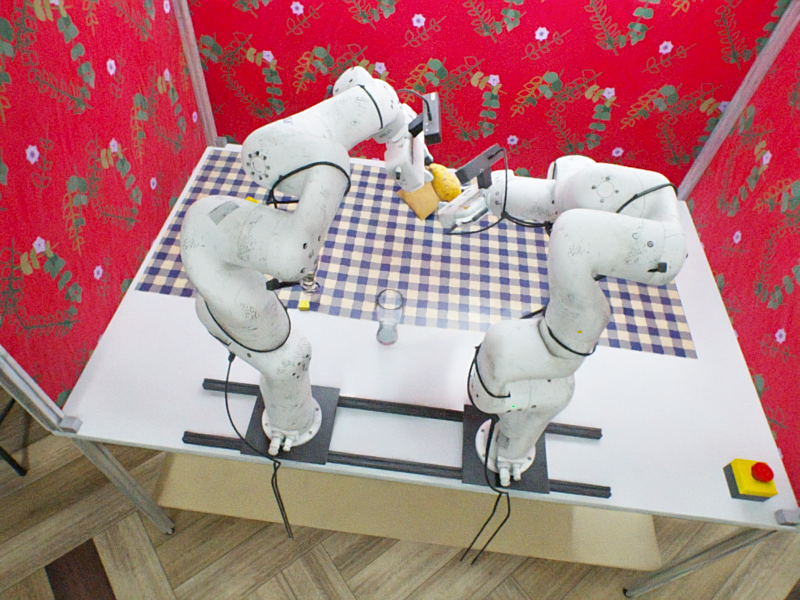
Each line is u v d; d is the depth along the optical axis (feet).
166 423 3.743
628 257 2.230
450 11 4.512
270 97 5.344
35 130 3.174
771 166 4.306
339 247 4.924
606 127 5.178
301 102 5.349
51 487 6.042
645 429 3.909
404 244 4.993
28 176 3.163
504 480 3.404
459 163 5.702
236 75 5.198
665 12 4.322
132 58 4.116
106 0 3.698
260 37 4.875
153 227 4.795
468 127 5.354
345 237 5.011
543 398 2.847
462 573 5.705
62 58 3.329
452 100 5.146
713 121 5.000
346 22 4.683
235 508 5.293
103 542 5.707
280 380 2.936
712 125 5.033
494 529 5.296
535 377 2.630
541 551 5.187
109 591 5.417
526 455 3.506
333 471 3.631
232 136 5.763
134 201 4.412
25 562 5.540
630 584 5.523
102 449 4.124
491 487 3.220
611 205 2.484
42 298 3.421
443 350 4.261
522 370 2.575
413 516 5.336
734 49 4.480
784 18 4.217
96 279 4.002
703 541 6.042
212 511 5.263
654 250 2.207
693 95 4.830
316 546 5.801
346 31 4.745
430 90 5.091
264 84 5.240
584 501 3.549
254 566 5.641
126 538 5.746
